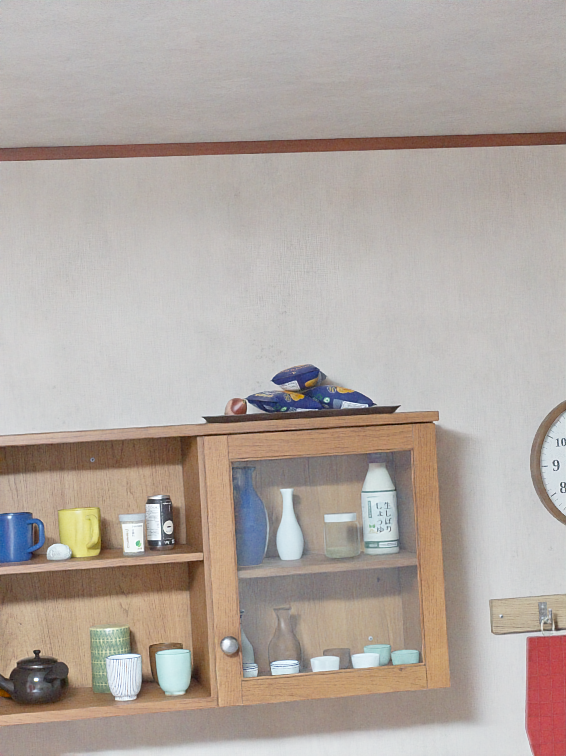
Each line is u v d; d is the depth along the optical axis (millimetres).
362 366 3604
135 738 3500
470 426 3641
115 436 3220
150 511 3369
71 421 3495
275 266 3577
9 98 2954
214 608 3247
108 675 3284
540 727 3589
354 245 3608
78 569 3478
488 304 3656
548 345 3676
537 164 3683
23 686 3265
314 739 3564
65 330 3498
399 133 3581
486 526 3641
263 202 3577
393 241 3623
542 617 3632
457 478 3633
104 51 2619
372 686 3297
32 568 3212
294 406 3400
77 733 3479
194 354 3543
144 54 2657
